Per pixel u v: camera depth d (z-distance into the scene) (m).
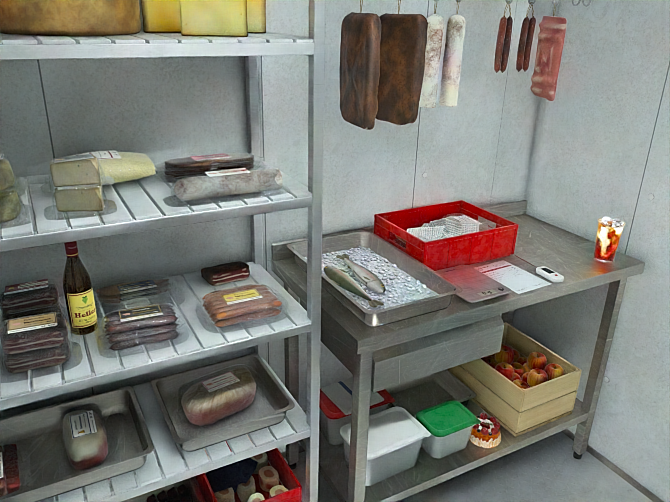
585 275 1.912
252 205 1.371
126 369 1.364
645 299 2.078
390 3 1.872
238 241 1.911
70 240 1.200
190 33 1.281
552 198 2.373
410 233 2.038
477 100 2.183
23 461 1.558
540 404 2.135
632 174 2.043
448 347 1.728
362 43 1.516
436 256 1.871
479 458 2.020
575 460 2.358
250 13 1.448
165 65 1.612
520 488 2.213
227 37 1.265
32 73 1.468
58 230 1.184
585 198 2.232
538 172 2.415
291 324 1.555
